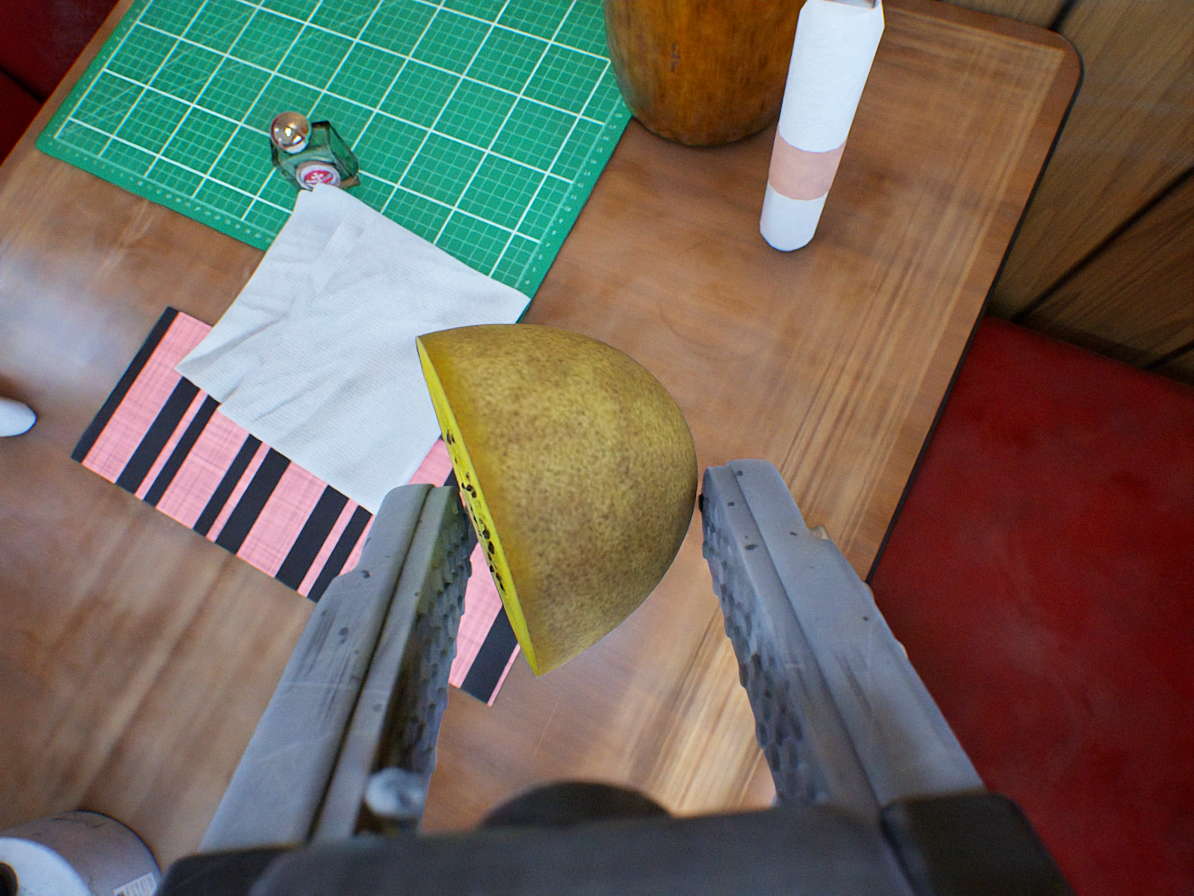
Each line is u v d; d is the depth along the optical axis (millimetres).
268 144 498
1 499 461
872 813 51
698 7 332
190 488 439
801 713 59
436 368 77
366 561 82
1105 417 652
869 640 65
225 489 435
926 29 445
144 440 453
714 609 375
